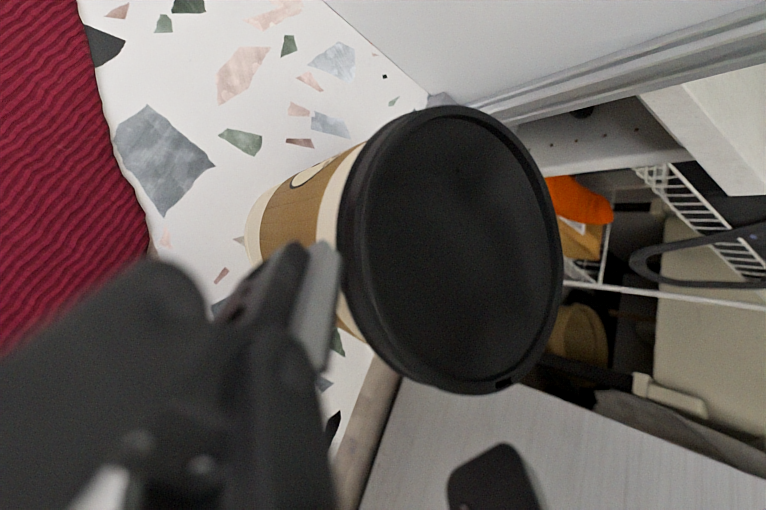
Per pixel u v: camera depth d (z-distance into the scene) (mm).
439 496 907
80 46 211
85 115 205
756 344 862
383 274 115
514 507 90
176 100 237
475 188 142
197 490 51
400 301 115
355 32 314
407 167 129
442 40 283
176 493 51
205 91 247
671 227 1122
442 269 126
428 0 261
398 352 108
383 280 115
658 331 1006
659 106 327
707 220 645
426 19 274
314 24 296
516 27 248
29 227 184
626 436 727
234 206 241
